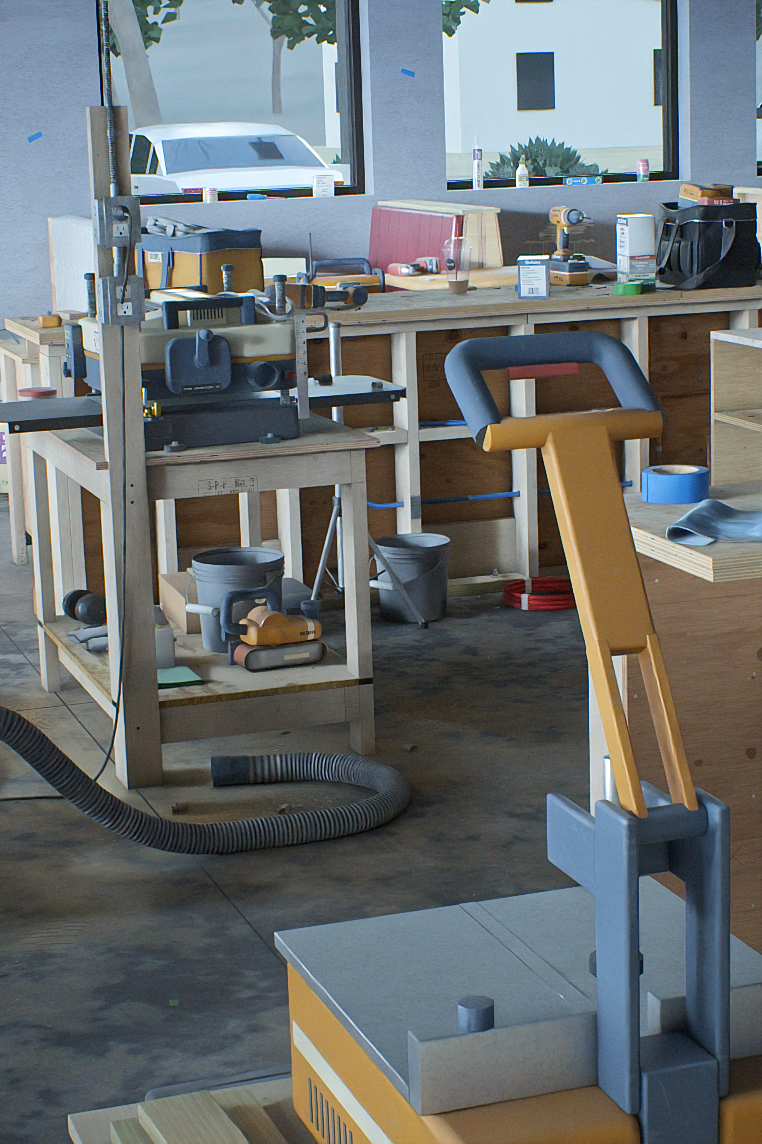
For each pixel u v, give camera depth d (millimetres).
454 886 4884
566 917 2047
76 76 11396
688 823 1664
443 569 7314
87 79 11416
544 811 5367
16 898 4895
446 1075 1690
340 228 11976
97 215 5307
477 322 7494
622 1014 1669
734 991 1757
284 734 6081
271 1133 2012
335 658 6035
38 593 6568
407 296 7804
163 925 4709
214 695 5708
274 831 5142
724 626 3867
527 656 6823
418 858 5069
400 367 7493
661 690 1694
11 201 11406
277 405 5742
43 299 11546
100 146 5331
